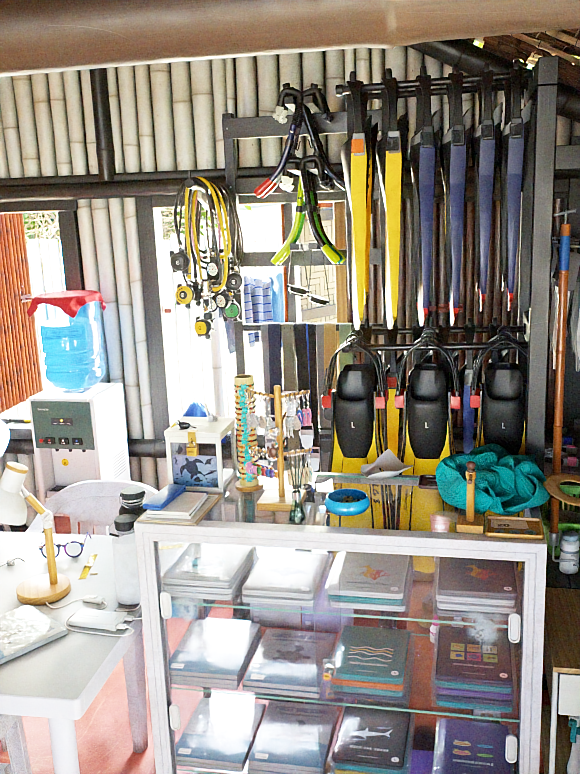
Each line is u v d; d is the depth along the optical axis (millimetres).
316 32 831
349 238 2456
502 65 3272
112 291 3913
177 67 3599
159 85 3632
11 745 2106
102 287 3913
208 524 2052
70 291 3793
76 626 2213
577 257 2845
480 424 2368
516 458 2149
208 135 3644
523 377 2790
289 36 839
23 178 3846
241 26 838
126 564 2283
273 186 3205
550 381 3630
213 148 3667
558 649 2015
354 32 826
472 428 2644
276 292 5214
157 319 3886
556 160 2104
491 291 3593
